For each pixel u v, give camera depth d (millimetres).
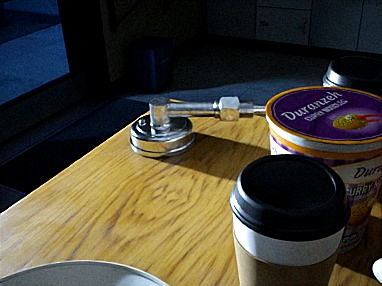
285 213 230
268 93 3017
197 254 359
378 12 3197
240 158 483
